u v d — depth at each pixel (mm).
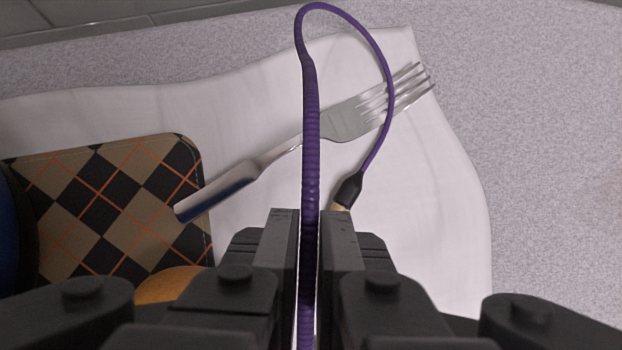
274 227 91
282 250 79
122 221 295
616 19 331
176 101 317
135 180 301
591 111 316
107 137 312
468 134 312
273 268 72
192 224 295
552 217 300
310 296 103
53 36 521
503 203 302
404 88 319
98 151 306
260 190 303
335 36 328
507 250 295
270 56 324
